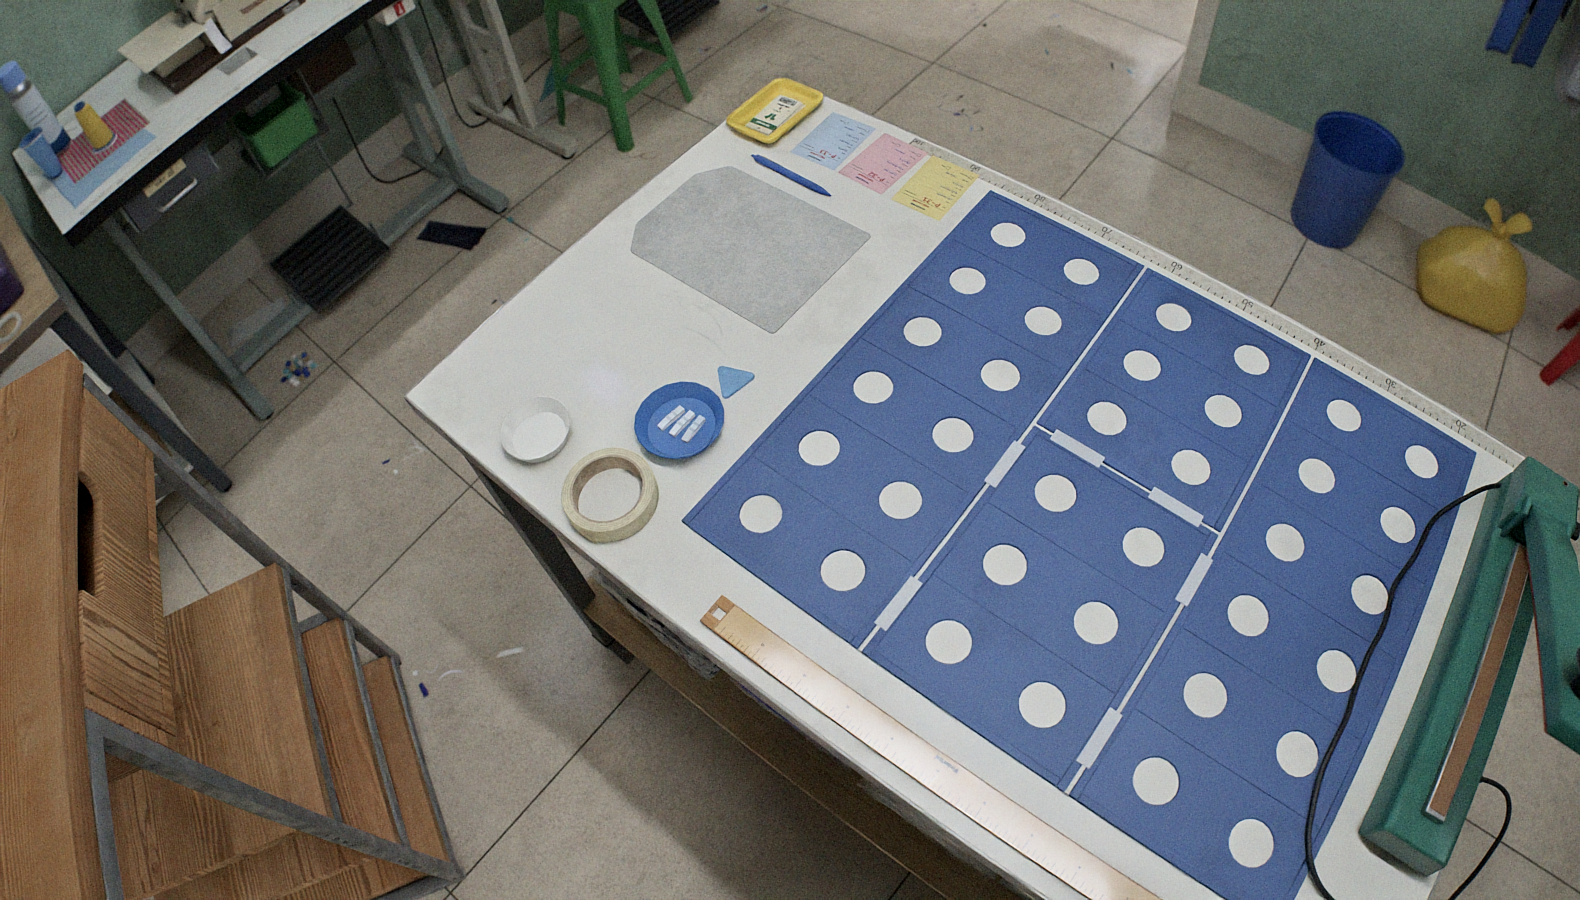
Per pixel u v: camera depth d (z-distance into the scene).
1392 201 2.142
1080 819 0.740
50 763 0.628
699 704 1.452
